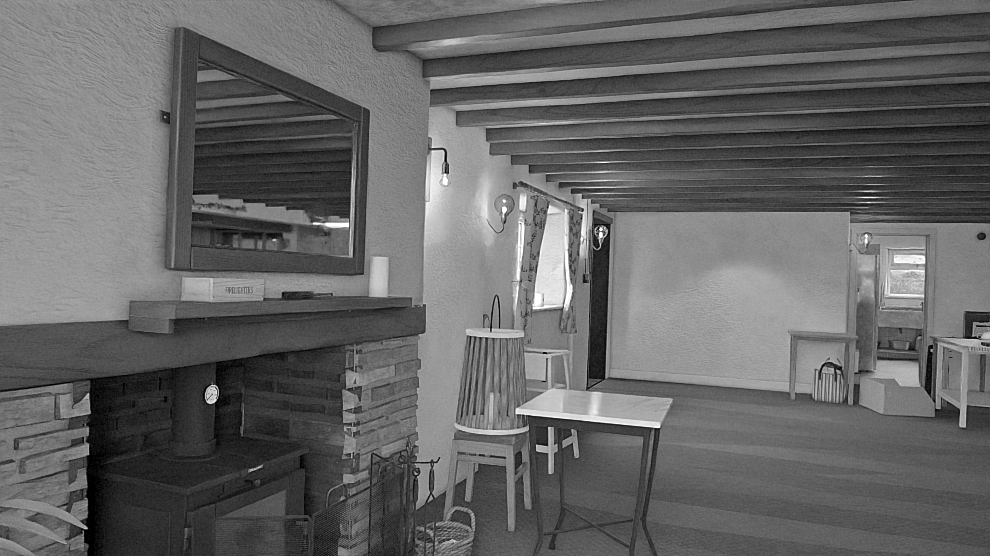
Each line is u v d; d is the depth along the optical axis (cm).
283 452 223.5
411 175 294.6
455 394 405.2
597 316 872.0
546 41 272.4
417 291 302.3
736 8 214.0
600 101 360.5
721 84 297.5
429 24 253.2
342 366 263.8
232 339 196.6
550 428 442.5
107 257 157.9
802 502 393.8
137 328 161.4
